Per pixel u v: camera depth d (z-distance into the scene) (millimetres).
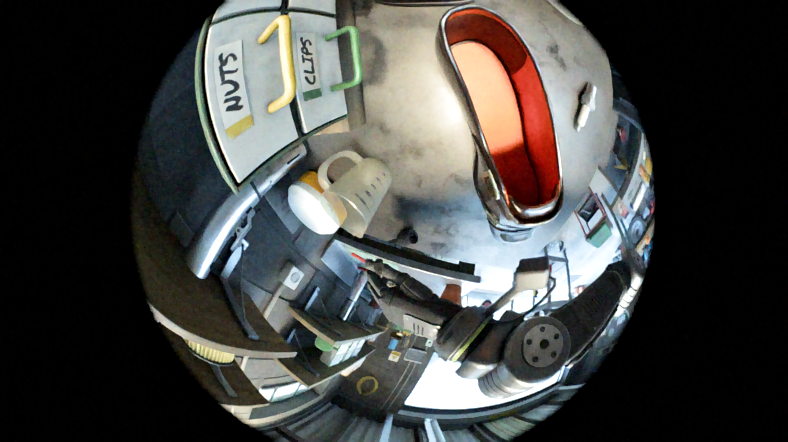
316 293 561
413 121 161
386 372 1269
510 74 59
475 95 92
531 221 75
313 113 96
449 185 204
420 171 208
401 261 547
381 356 1517
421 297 123
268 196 304
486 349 52
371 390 955
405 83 129
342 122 152
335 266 671
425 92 130
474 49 58
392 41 91
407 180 228
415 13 53
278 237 374
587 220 460
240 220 147
